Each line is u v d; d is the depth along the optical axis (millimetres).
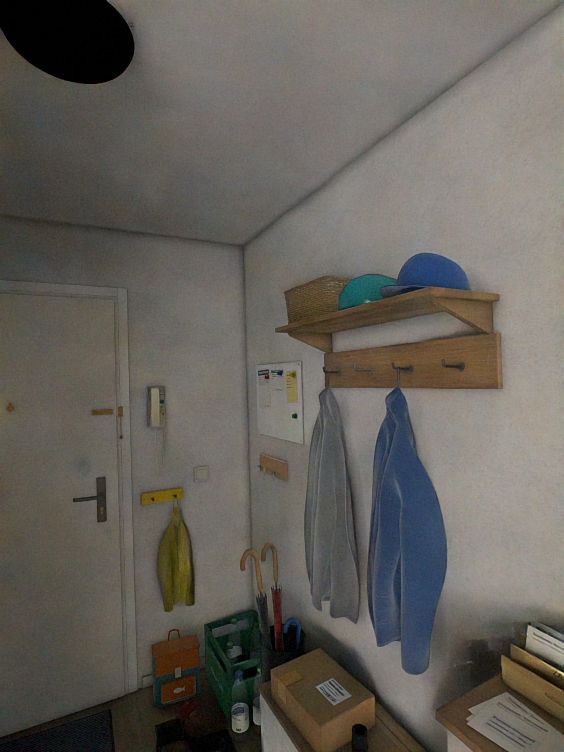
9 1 811
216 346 2424
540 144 949
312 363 1842
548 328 944
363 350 1501
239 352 2489
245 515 2481
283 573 2126
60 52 905
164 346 2286
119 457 2156
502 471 1050
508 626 1041
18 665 1911
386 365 1395
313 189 1781
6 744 1836
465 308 1018
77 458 2050
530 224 975
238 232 2277
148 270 2256
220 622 2286
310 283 1425
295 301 1523
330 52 1026
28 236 1999
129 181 1661
